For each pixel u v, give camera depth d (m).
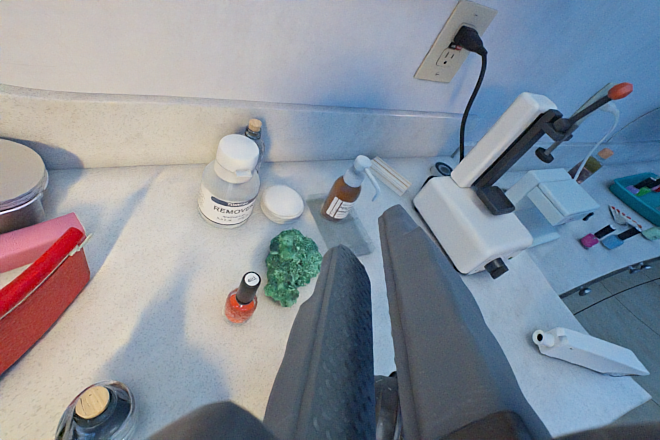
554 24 0.557
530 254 0.745
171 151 0.445
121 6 0.310
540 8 0.515
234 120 0.443
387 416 0.258
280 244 0.408
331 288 0.121
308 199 0.513
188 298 0.362
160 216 0.410
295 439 0.068
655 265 2.637
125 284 0.348
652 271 2.567
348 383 0.091
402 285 0.088
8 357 0.267
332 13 0.396
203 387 0.316
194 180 0.461
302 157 0.555
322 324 0.102
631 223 0.987
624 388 0.500
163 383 0.306
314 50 0.427
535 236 0.770
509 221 0.534
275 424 0.076
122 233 0.380
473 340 0.058
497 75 0.608
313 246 0.438
